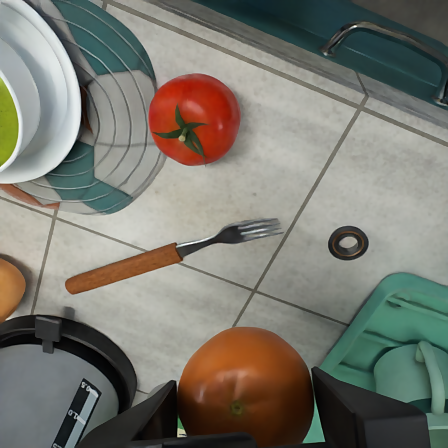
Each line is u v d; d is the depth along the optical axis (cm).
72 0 34.5
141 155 40.5
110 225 45.0
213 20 37.2
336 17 73.1
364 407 16.8
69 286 47.2
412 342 47.7
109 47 36.0
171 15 34.6
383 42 70.3
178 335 51.7
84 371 49.7
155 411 18.9
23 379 46.8
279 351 22.0
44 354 49.1
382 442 15.6
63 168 42.0
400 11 105.5
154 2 35.0
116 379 53.2
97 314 51.3
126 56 36.2
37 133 39.7
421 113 38.1
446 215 40.8
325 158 39.2
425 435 15.6
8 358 49.0
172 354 53.4
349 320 48.1
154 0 35.5
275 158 39.7
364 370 50.3
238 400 20.8
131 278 48.2
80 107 36.2
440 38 107.5
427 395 41.5
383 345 48.3
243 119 38.2
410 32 94.9
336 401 18.6
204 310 49.4
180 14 35.0
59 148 38.5
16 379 46.8
